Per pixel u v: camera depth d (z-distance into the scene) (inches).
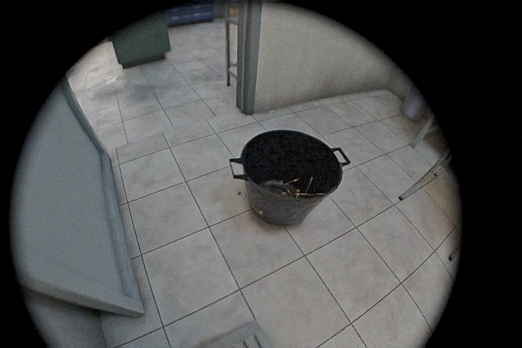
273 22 34.35
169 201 36.62
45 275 11.14
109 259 25.00
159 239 32.58
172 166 41.35
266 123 49.76
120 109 54.03
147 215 34.98
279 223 32.10
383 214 35.72
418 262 30.66
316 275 29.75
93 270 19.80
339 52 46.10
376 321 26.09
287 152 34.20
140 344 24.53
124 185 38.60
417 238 33.08
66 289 12.80
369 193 38.32
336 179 27.17
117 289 23.55
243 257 31.14
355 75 55.22
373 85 62.19
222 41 89.12
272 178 38.65
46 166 17.36
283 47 39.99
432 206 37.06
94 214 25.83
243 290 28.54
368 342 24.68
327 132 48.50
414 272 29.75
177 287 28.63
